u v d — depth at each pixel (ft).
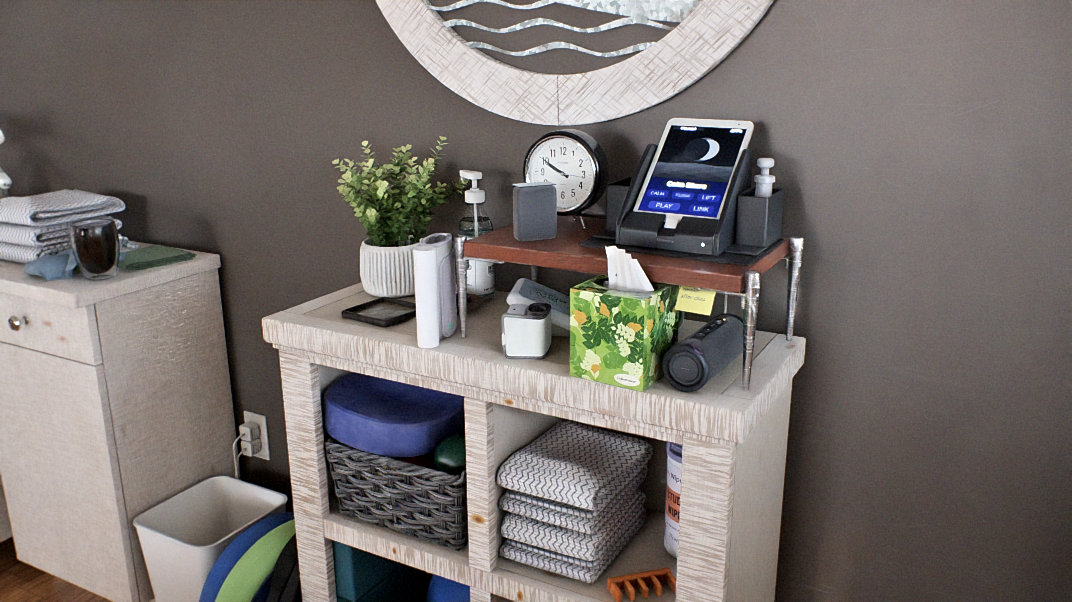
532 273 5.209
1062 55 3.865
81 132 7.173
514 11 5.065
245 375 6.963
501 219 5.461
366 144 5.398
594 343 4.011
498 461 4.702
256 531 5.946
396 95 5.603
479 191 5.115
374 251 5.245
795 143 4.502
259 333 6.765
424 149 5.605
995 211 4.144
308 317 4.988
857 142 4.359
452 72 5.264
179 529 6.656
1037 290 4.144
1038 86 3.937
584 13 4.867
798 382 4.813
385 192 5.601
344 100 5.811
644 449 4.889
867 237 4.450
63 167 7.399
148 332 6.267
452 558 4.847
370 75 5.660
